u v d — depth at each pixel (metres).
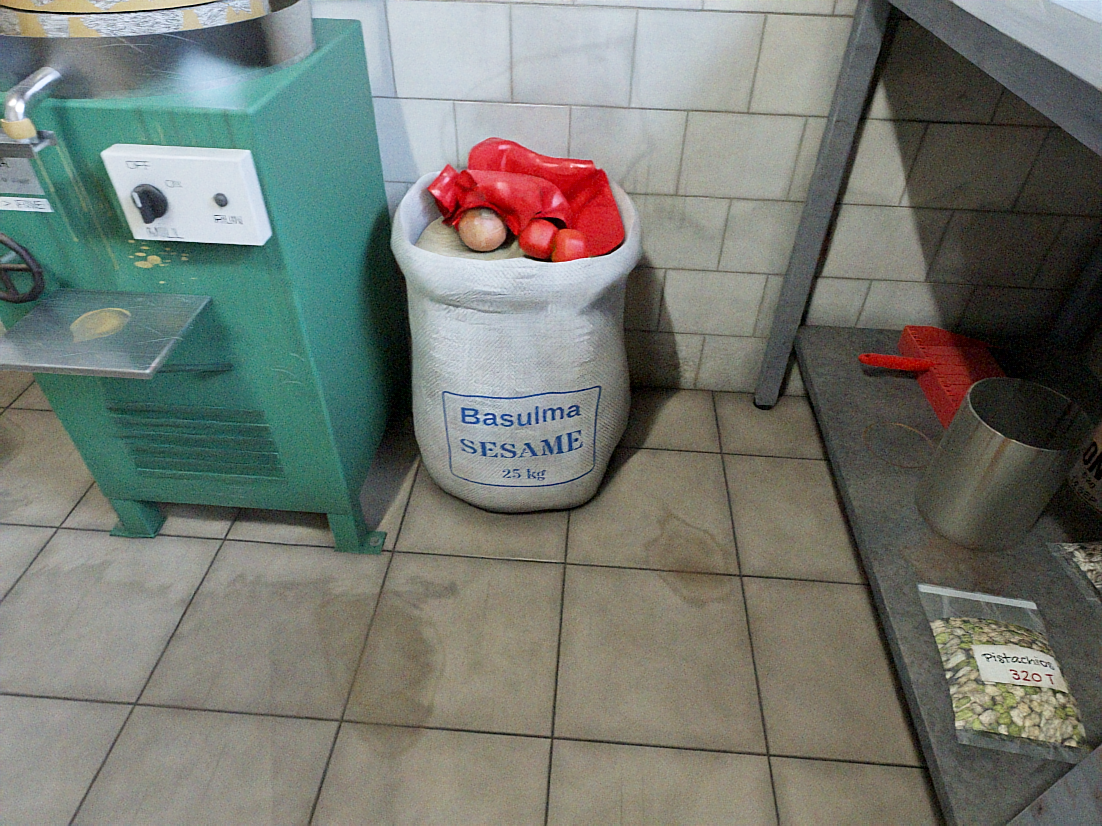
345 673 1.051
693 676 1.058
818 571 1.209
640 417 1.504
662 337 1.493
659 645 1.097
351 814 0.905
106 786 0.924
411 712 1.008
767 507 1.318
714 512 1.306
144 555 1.205
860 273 1.364
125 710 1.001
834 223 1.302
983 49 0.705
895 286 1.377
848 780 0.949
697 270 1.386
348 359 1.081
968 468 0.938
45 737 0.970
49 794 0.915
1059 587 0.953
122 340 0.808
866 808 0.923
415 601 1.147
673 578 1.193
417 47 1.155
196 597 1.145
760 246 1.342
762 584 1.186
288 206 0.838
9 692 1.018
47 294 0.903
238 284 0.873
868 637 1.115
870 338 1.394
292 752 0.962
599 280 0.981
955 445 0.955
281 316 0.900
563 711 1.013
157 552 1.211
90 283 0.887
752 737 0.991
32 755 0.952
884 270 1.356
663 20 1.105
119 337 0.812
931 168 1.224
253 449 1.064
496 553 1.224
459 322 1.020
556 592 1.166
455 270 0.952
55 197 0.813
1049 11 0.547
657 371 1.552
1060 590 0.949
